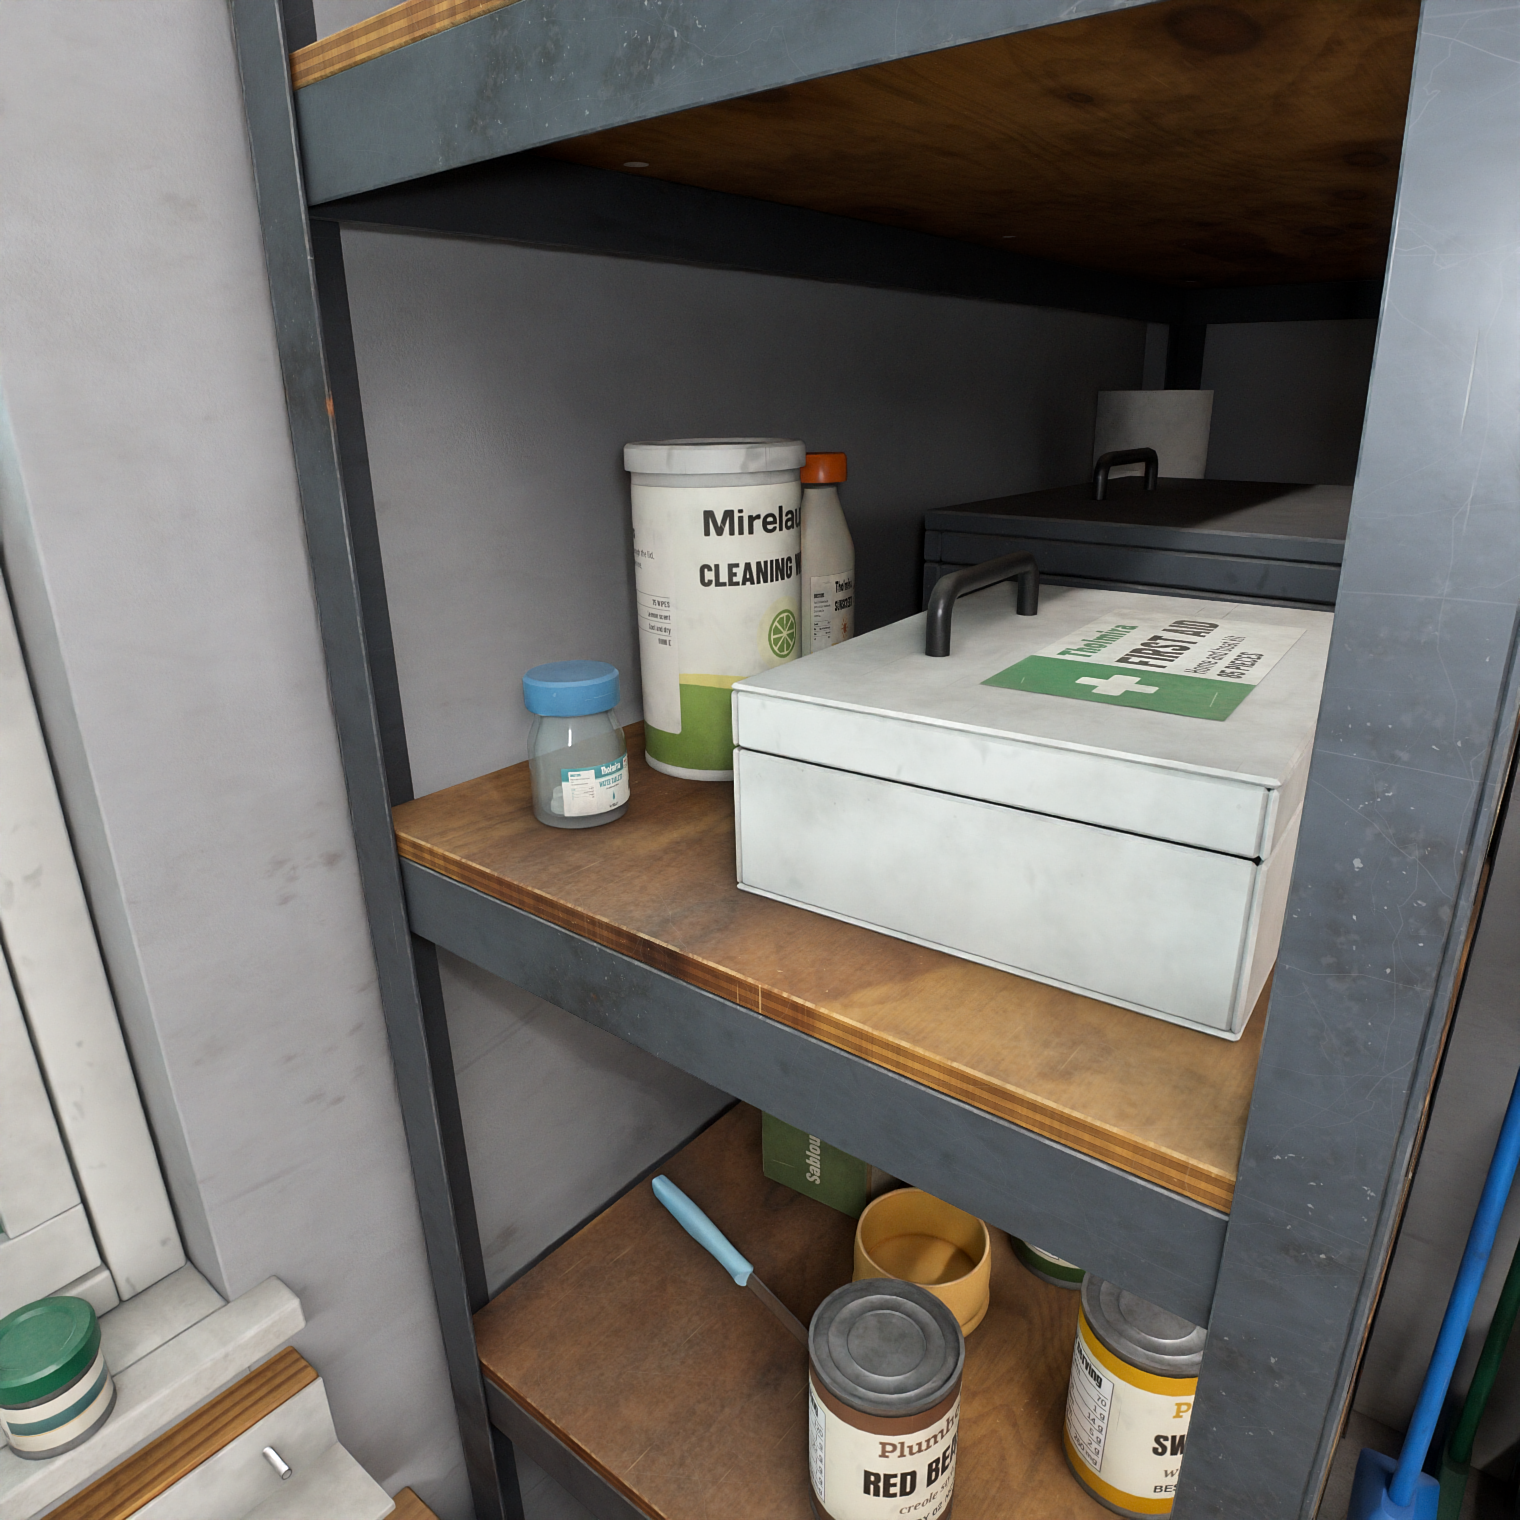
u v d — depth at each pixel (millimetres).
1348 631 214
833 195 645
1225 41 358
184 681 487
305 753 544
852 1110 352
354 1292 636
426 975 569
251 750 520
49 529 430
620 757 499
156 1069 529
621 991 417
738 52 270
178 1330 549
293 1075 574
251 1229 571
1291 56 373
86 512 440
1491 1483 1461
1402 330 194
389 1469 687
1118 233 814
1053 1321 634
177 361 457
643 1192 747
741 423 764
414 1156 581
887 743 369
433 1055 584
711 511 509
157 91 428
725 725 546
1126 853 328
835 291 821
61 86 400
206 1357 533
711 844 478
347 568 454
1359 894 227
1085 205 688
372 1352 656
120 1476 522
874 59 247
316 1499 567
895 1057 334
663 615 536
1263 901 310
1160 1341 496
